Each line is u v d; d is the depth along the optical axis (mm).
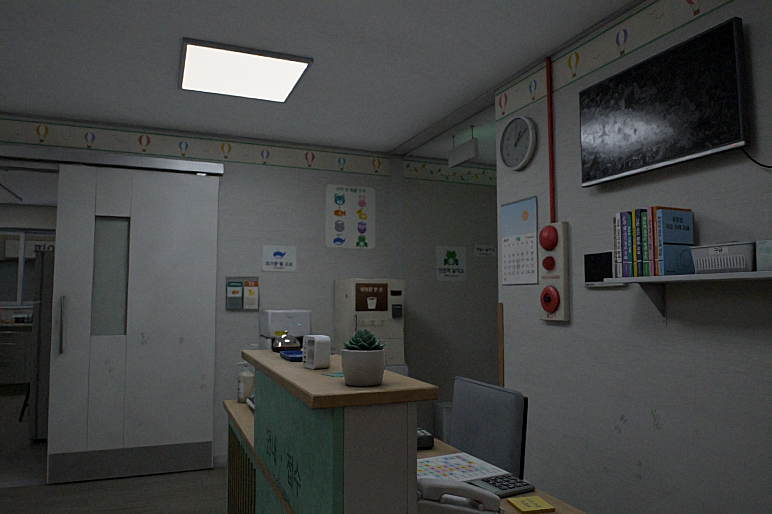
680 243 1836
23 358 6496
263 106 3391
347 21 2338
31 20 2296
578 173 2460
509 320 2913
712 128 1777
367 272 4365
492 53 2644
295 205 4177
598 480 2285
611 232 2268
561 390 2519
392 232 4474
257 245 4044
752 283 1708
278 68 2771
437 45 2563
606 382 2266
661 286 2015
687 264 1842
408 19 2321
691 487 1879
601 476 2270
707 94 1796
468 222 4759
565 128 2548
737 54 1701
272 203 4109
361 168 4407
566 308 2476
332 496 913
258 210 4065
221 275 3930
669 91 1936
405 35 2465
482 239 4802
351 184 4364
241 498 1983
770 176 1664
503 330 2961
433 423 4495
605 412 2265
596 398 2315
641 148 2048
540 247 2640
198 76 2866
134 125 3744
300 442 1121
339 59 2718
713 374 1822
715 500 1793
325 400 910
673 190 1993
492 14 2274
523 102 2853
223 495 3271
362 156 4417
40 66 2766
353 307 3823
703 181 1880
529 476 2711
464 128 3831
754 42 1717
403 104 3357
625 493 2148
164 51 2616
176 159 3804
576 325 2443
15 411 5557
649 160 2012
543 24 2354
